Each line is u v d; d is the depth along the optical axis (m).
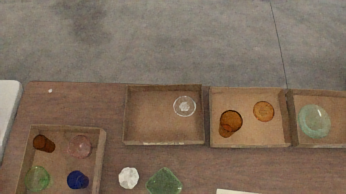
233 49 1.991
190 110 0.974
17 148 0.926
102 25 2.159
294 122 0.890
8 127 0.982
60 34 2.137
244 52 1.975
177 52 1.995
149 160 0.895
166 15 2.181
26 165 0.852
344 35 2.034
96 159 0.828
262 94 0.993
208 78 1.878
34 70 1.974
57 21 2.212
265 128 0.928
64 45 2.077
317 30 2.064
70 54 2.030
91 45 2.062
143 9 2.226
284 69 1.895
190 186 0.848
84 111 0.991
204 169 0.873
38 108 1.004
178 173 0.870
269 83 1.841
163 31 2.098
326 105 0.959
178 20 2.149
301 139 0.901
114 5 2.266
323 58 1.929
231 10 2.187
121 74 1.921
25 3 2.359
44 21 2.223
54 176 0.871
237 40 2.031
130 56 1.994
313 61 1.918
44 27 2.187
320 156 0.871
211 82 1.862
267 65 1.913
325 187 0.819
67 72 1.950
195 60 1.955
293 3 2.218
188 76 1.892
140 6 2.245
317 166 0.855
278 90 0.959
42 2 2.347
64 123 0.970
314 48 1.976
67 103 1.010
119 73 1.926
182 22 2.137
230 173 0.862
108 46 2.049
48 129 0.931
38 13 2.278
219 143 0.859
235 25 2.105
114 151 0.913
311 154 0.876
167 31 2.097
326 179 0.831
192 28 2.103
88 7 2.273
